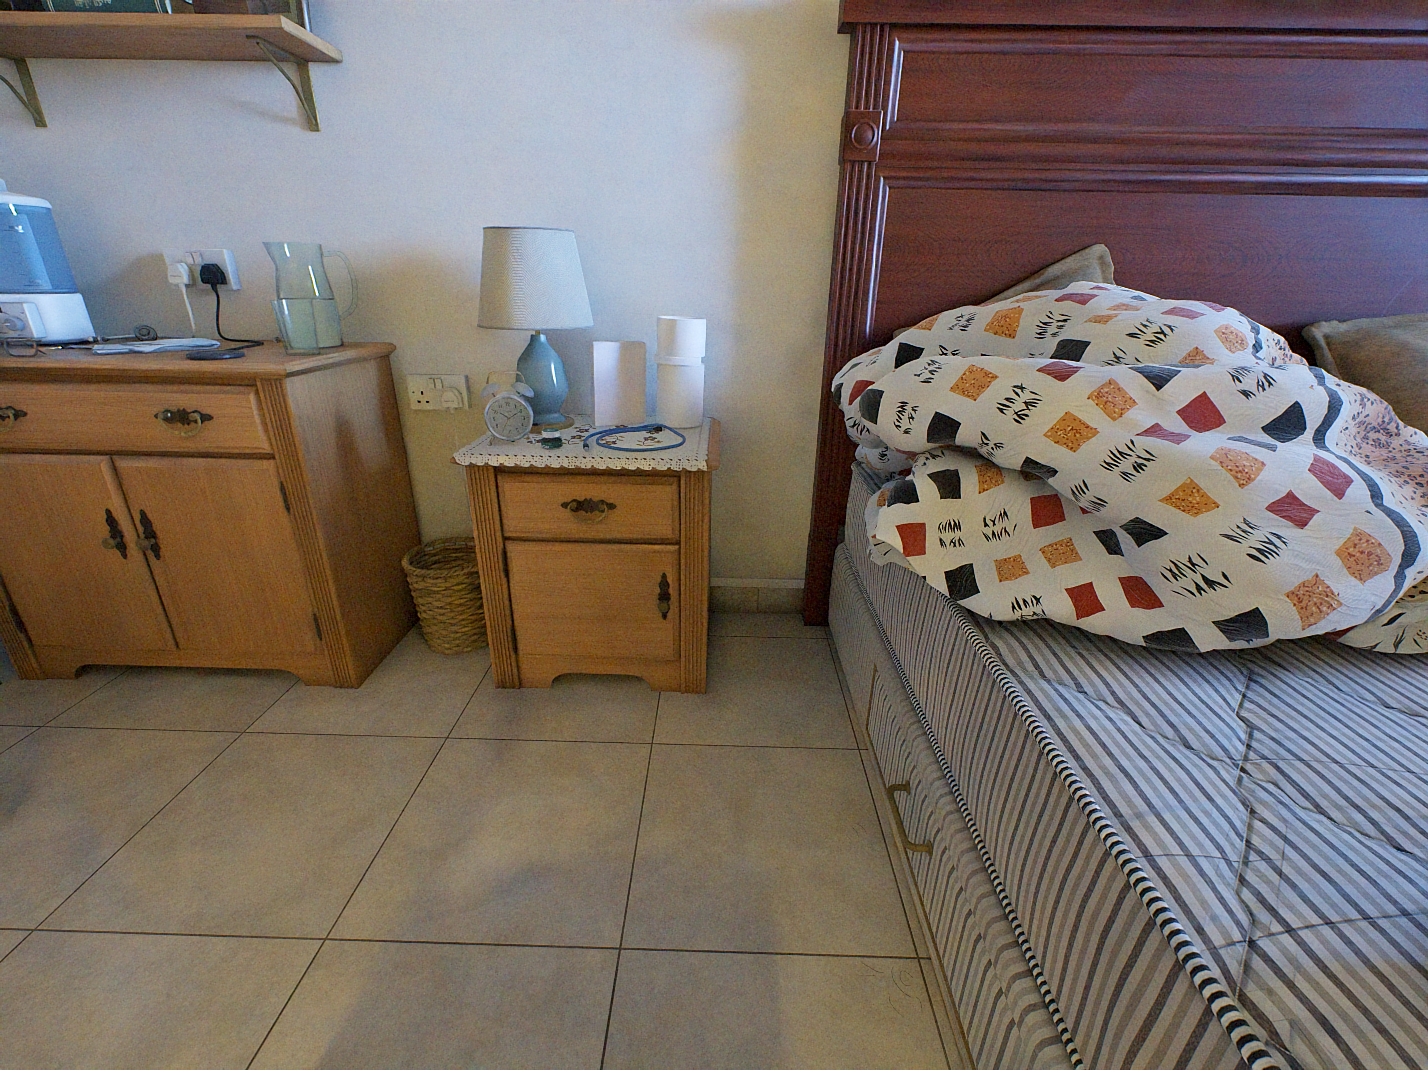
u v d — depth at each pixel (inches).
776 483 66.43
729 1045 31.24
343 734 51.71
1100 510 29.16
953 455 35.04
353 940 35.81
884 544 33.87
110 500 50.76
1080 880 20.93
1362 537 25.08
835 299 56.50
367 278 59.59
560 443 49.88
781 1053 30.96
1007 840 26.18
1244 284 56.29
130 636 55.63
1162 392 28.95
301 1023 31.82
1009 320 38.33
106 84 54.11
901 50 50.18
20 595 54.27
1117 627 28.01
